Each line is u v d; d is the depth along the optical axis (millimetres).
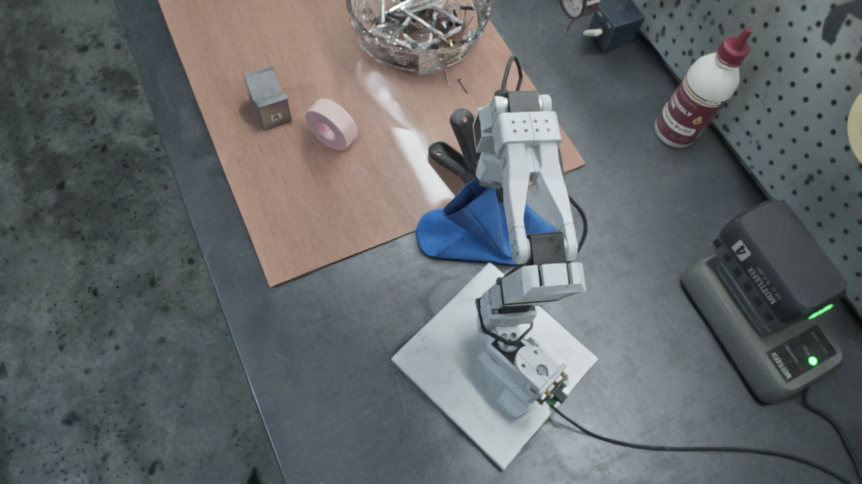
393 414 704
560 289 505
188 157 826
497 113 558
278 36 924
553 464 694
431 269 785
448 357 728
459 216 719
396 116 878
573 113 912
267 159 830
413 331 748
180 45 902
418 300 766
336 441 686
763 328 720
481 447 688
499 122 546
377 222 803
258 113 832
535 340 730
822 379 765
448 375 719
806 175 786
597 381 740
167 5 933
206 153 831
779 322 691
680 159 893
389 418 701
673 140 884
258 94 835
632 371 749
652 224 841
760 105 813
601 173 870
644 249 823
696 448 710
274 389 704
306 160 835
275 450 676
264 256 770
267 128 849
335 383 713
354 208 809
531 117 547
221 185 812
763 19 761
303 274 766
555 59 955
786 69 757
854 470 718
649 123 917
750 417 736
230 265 765
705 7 837
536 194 846
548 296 532
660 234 836
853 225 749
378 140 858
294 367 717
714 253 830
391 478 674
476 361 719
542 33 977
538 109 556
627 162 882
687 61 904
